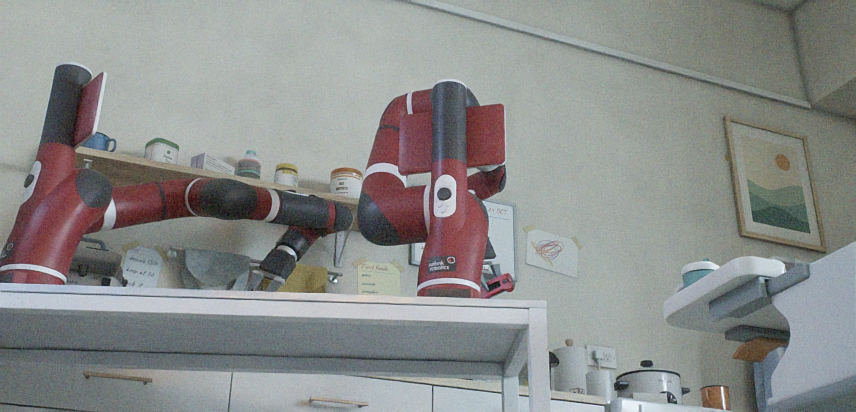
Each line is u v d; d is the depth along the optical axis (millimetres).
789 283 1522
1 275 1941
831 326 1430
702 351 3545
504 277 2694
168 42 3176
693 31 4236
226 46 3258
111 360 2119
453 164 2144
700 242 3756
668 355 3476
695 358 3519
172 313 1787
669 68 4054
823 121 4342
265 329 1976
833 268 1445
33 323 1958
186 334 2014
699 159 3935
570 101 3780
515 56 3760
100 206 2108
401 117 2298
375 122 3375
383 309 1815
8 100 2882
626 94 3918
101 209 2121
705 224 3804
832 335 1425
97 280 2499
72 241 2030
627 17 4103
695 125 4005
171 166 2788
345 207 2756
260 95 3234
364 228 2219
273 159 3157
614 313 3455
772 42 4423
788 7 4526
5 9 2994
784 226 3958
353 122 3339
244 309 1798
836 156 4282
